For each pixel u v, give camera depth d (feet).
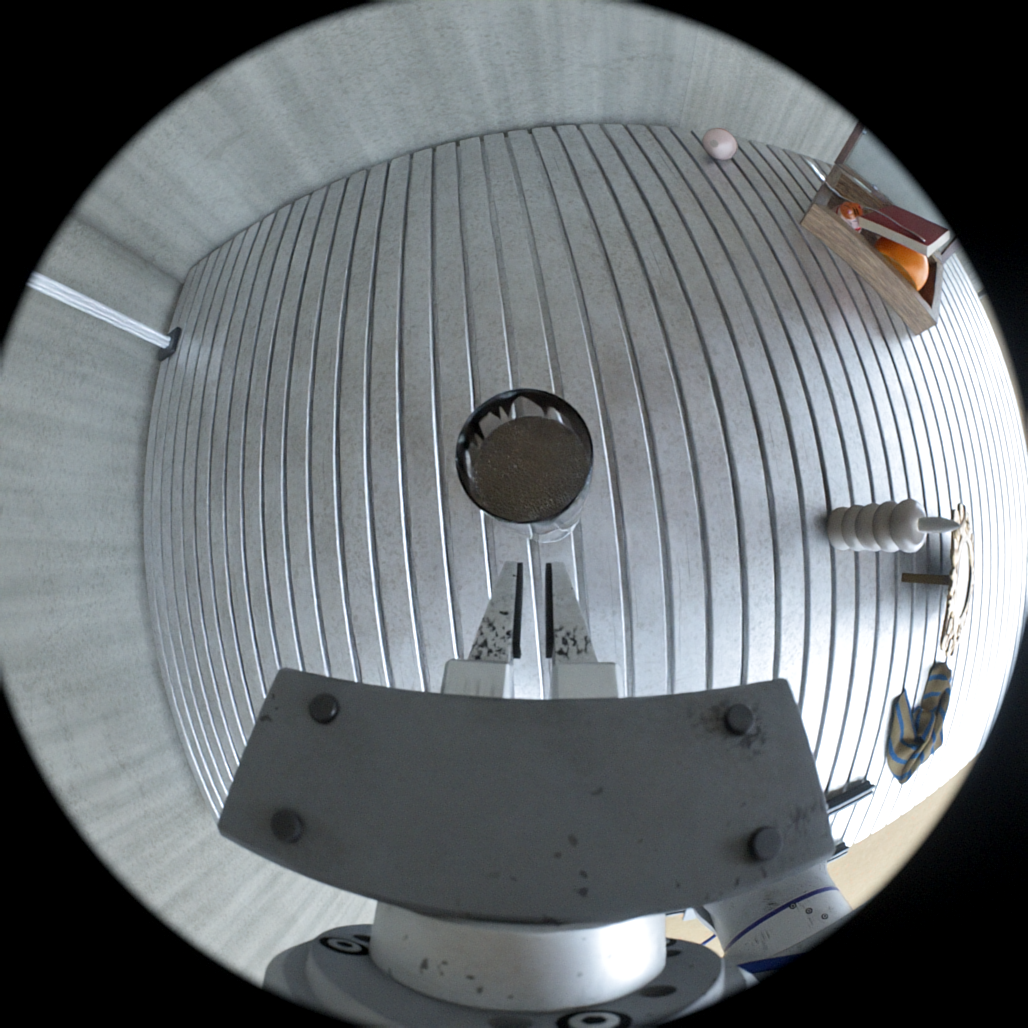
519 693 1.095
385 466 1.208
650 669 1.034
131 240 1.105
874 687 0.853
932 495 0.837
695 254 1.070
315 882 2.089
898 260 0.660
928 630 0.803
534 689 1.088
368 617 1.190
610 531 1.080
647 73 0.817
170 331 1.566
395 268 1.263
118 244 1.047
